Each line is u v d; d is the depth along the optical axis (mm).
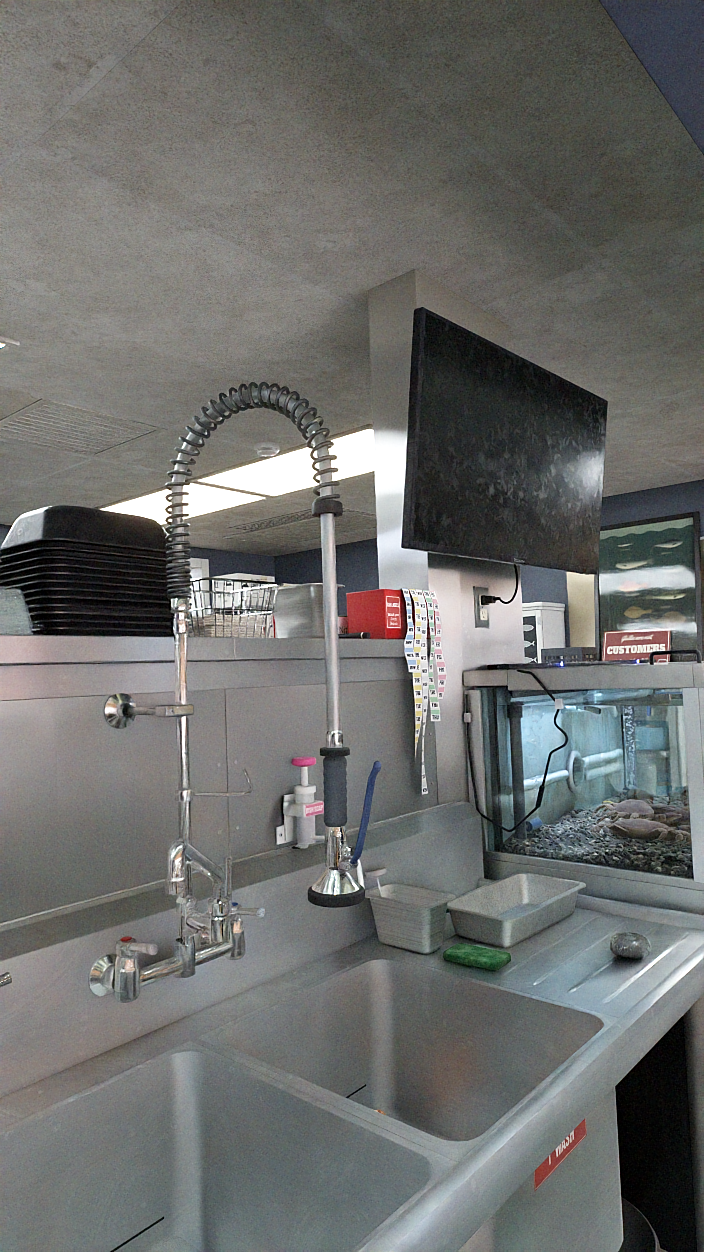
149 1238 1094
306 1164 1000
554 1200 1008
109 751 1257
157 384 2728
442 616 1990
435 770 1925
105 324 2253
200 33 1246
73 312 2172
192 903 1189
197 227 1784
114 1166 1061
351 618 1844
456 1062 1379
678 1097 1667
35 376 2616
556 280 2092
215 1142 1118
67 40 1250
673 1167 1671
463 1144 898
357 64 1321
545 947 1509
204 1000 1292
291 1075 1066
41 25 1220
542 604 4783
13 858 1130
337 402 2977
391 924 1537
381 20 1234
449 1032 1390
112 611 1318
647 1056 1711
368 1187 933
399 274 2029
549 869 1867
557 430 2144
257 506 4767
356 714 1716
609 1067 1056
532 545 2083
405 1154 898
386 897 1615
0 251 1853
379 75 1348
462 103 1422
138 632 1350
